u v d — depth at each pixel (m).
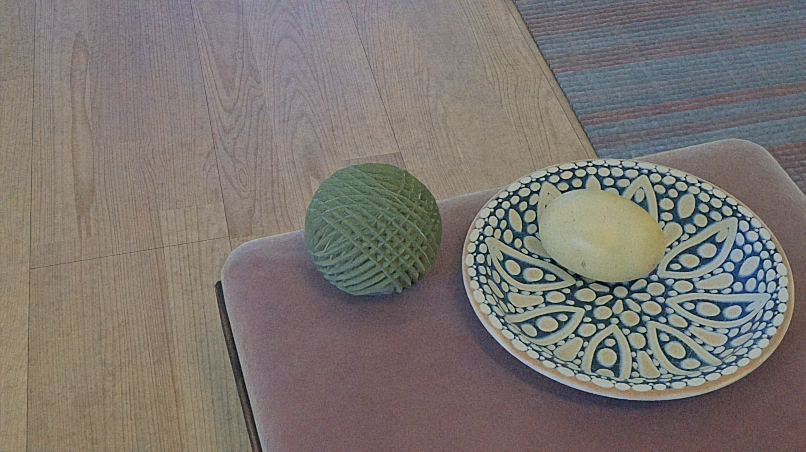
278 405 0.645
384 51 1.349
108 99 1.285
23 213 1.147
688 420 0.626
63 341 1.022
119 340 1.022
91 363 1.003
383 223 0.638
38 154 1.215
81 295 1.063
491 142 1.223
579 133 1.233
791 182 0.785
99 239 1.118
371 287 0.658
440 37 1.370
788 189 0.775
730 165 0.788
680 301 0.683
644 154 1.199
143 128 1.246
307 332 0.679
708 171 0.782
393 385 0.646
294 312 0.691
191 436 0.945
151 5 1.427
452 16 1.403
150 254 1.103
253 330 0.687
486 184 1.173
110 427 0.952
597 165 0.739
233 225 1.132
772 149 1.203
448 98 1.281
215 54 1.348
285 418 0.637
